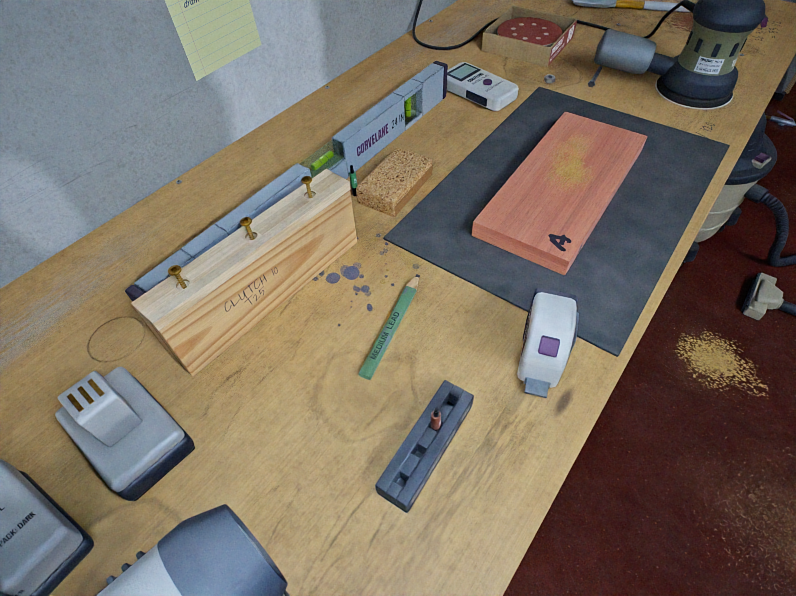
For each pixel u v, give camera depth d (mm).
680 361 1510
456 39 1009
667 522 1228
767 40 972
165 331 470
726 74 805
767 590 1135
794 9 1053
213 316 511
